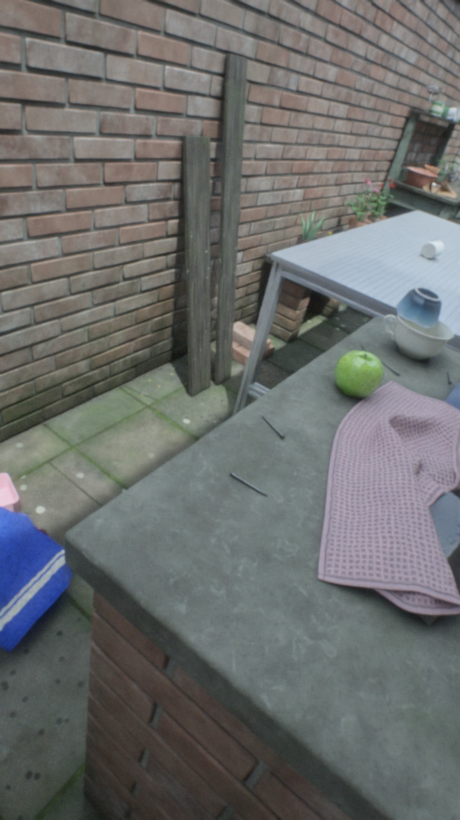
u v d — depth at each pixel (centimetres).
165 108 155.2
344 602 46.7
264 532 51.7
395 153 347.0
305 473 60.9
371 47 243.3
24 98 117.2
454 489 62.3
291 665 40.5
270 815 47.9
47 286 152.5
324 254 176.6
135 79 140.7
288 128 220.2
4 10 104.1
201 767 53.0
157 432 192.4
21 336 153.6
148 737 59.1
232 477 57.5
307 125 231.2
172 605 42.6
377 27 239.7
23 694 108.1
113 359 198.8
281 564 48.8
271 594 45.7
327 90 230.0
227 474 57.7
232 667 39.3
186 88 158.0
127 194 160.5
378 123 297.2
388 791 34.3
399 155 343.1
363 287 155.7
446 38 318.8
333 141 261.0
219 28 156.6
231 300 214.5
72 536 46.2
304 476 60.4
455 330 142.3
